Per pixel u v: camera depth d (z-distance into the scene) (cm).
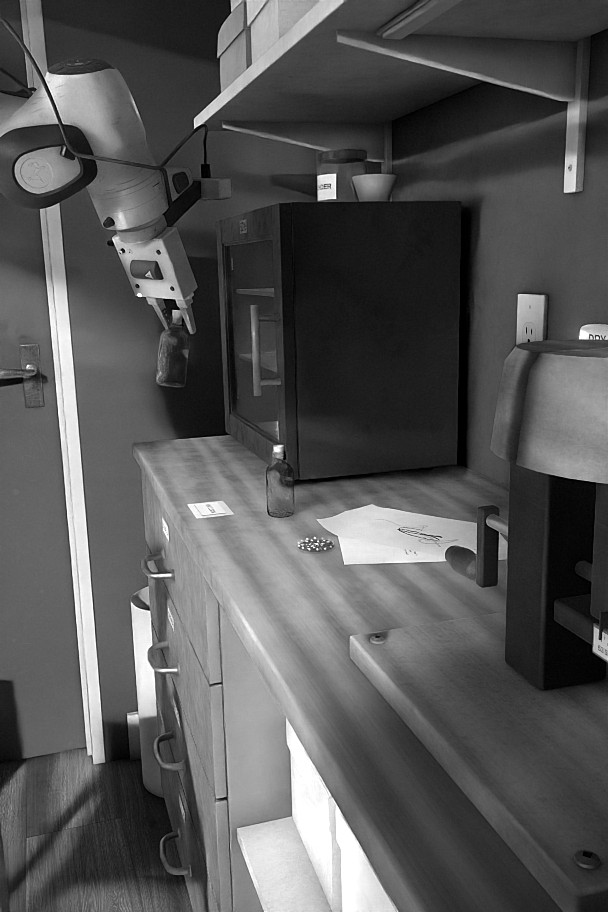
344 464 139.0
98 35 189.5
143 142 99.1
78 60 95.5
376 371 137.4
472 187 138.4
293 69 118.3
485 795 54.1
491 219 133.6
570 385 54.1
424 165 154.0
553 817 51.3
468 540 108.4
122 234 104.5
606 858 47.8
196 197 112.2
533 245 123.3
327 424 136.7
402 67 118.9
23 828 198.8
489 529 76.8
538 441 56.3
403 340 137.7
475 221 138.4
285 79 124.4
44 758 226.8
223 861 123.4
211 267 206.7
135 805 205.8
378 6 90.8
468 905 47.5
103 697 220.3
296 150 207.2
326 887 108.0
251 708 119.3
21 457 210.0
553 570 63.9
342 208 130.4
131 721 222.4
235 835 122.6
